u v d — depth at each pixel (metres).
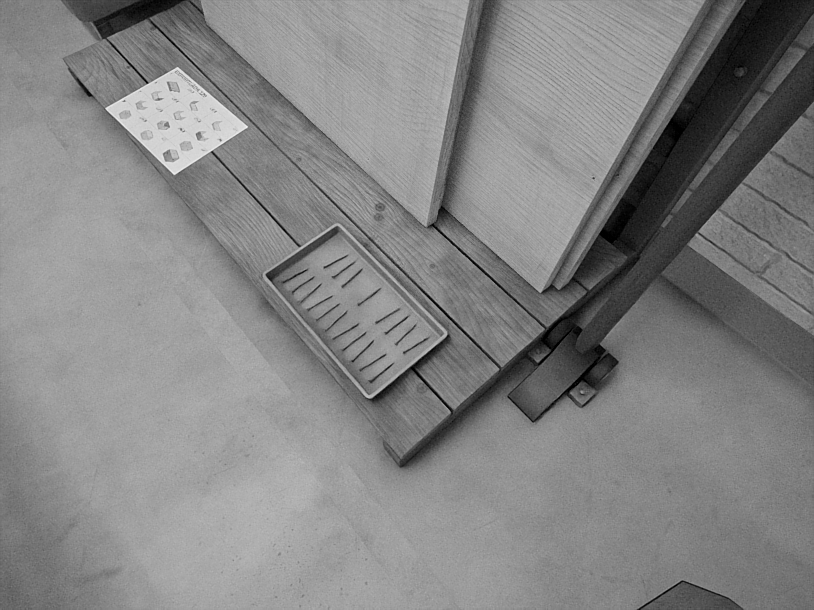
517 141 0.884
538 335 1.015
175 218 1.267
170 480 0.988
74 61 1.391
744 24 0.762
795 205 0.861
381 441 1.014
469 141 0.975
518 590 0.896
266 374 1.080
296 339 1.116
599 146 0.768
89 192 1.307
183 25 1.454
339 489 0.974
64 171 1.339
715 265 1.055
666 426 1.019
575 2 0.685
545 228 0.942
